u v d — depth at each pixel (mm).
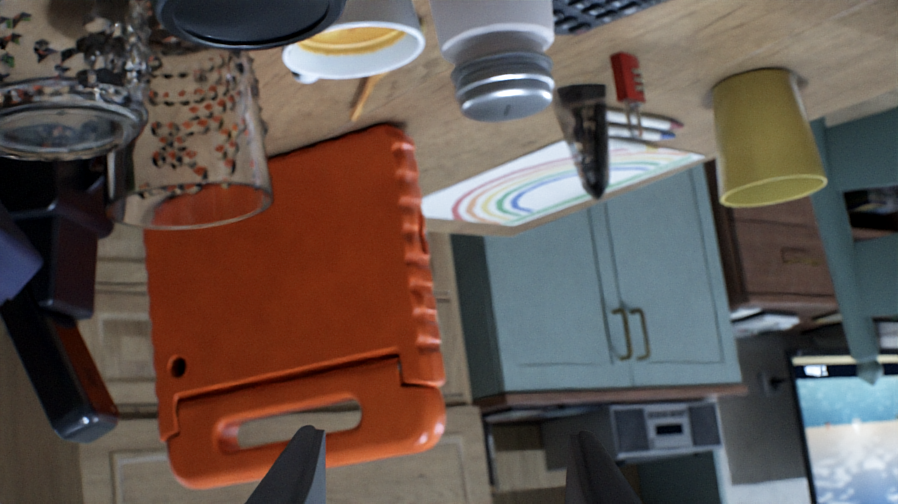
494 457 3063
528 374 2879
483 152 964
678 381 3183
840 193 1248
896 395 4056
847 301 1235
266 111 819
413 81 802
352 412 2500
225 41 428
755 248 3444
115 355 2247
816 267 3599
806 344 4224
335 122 857
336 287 864
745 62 845
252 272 899
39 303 750
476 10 513
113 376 2239
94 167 793
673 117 940
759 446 3946
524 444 3328
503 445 3283
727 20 769
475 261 2914
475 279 2911
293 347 874
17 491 2330
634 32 769
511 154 978
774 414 4030
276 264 890
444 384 2682
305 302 874
